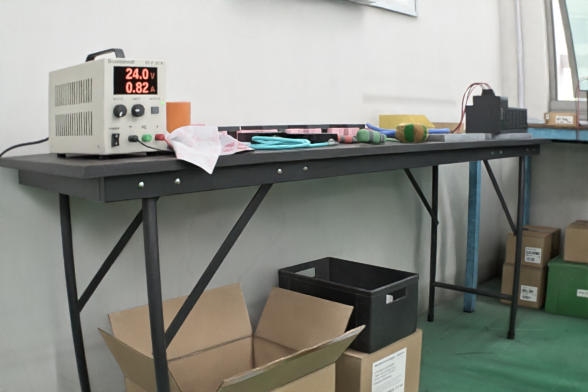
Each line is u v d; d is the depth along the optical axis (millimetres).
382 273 1702
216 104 1616
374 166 1328
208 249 1636
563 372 1737
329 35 1921
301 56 1836
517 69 2810
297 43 1819
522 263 2486
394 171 2238
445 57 2459
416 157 1449
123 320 1345
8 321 1214
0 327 1197
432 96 2399
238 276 1722
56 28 1249
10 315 1218
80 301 1251
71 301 1243
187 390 1447
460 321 2343
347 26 1983
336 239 2025
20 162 1010
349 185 2052
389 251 2257
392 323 1541
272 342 1552
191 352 1452
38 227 1266
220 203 1655
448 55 2477
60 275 1315
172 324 1026
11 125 1195
